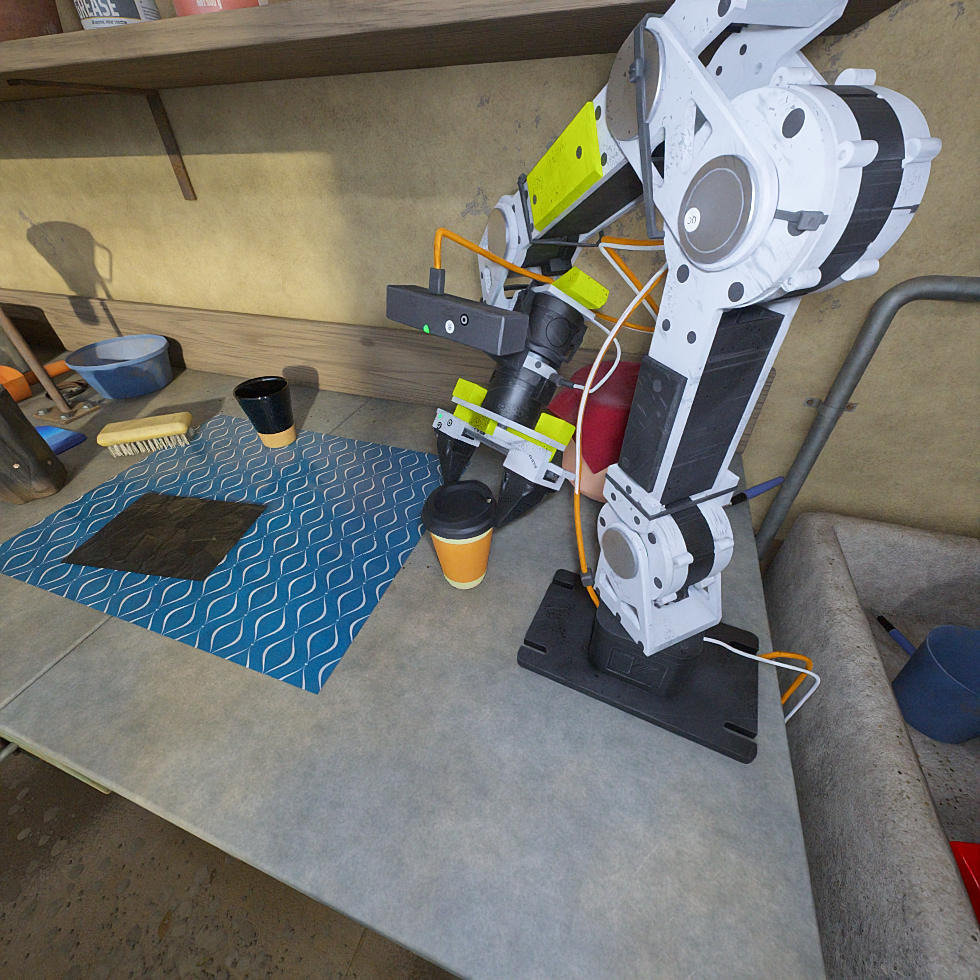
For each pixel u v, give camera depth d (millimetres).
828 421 610
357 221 716
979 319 533
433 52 466
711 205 195
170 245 869
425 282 739
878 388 611
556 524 587
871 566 704
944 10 412
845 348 596
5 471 614
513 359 399
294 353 889
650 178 224
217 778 361
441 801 344
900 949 358
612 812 336
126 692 420
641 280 630
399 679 423
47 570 543
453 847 322
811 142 163
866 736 458
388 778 358
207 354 975
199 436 786
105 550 564
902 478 670
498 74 547
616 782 352
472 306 310
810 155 164
